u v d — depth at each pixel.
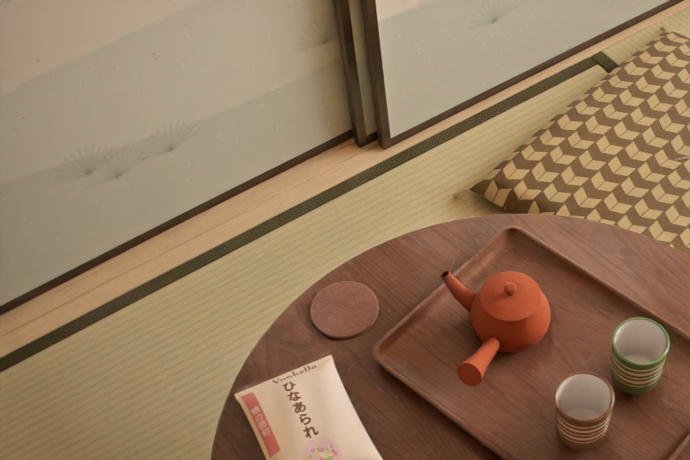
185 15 1.710
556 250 1.457
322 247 1.932
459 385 1.333
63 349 1.787
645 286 1.438
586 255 1.477
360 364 1.366
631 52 2.269
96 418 1.693
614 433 1.280
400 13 1.900
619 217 1.870
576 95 2.183
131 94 1.737
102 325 1.821
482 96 2.168
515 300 1.325
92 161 1.768
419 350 1.370
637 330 1.307
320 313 1.415
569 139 2.001
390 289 1.446
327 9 1.884
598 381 1.244
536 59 2.200
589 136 2.002
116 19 1.634
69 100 1.668
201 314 1.836
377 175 2.048
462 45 2.045
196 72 1.793
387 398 1.331
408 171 2.053
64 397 1.721
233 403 1.328
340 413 1.279
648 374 1.266
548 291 1.428
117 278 1.891
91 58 1.648
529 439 1.278
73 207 1.799
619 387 1.304
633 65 2.135
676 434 1.276
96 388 1.733
